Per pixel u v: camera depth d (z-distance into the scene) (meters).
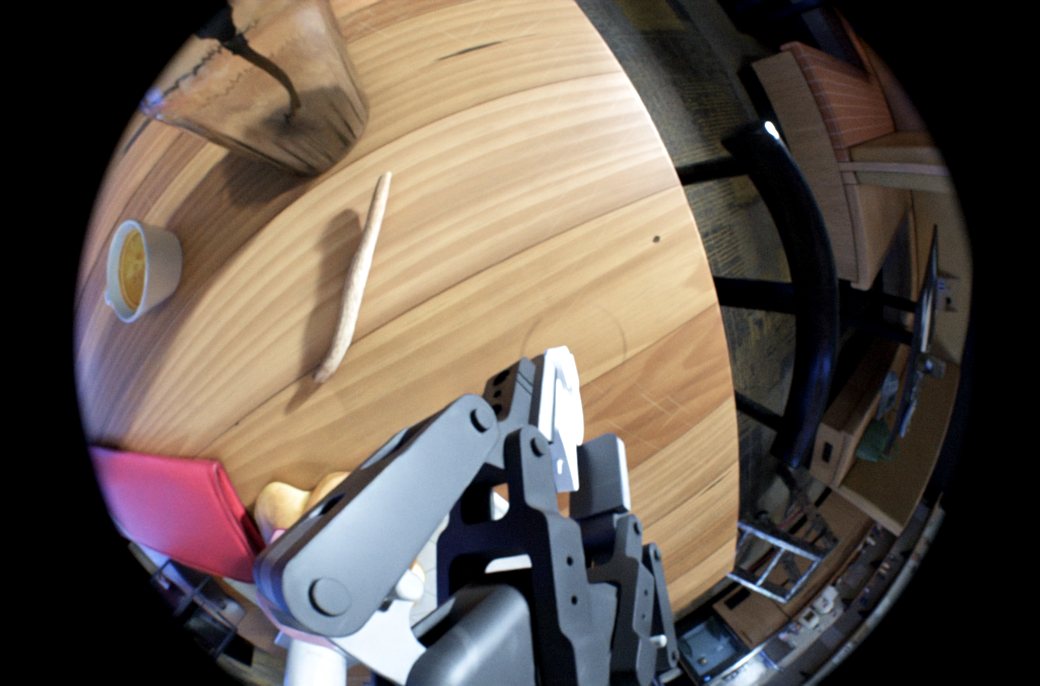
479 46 0.151
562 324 0.209
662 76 0.875
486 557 0.070
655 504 0.278
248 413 0.170
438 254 0.182
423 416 0.202
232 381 0.162
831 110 0.611
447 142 0.166
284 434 0.180
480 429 0.066
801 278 0.332
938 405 0.934
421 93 0.153
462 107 0.162
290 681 0.146
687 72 0.888
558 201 0.190
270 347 0.166
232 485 0.172
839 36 0.625
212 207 0.131
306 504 0.169
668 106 0.912
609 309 0.215
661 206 0.206
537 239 0.193
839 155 0.711
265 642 0.226
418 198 0.171
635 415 0.241
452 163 0.170
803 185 0.235
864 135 0.694
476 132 0.168
